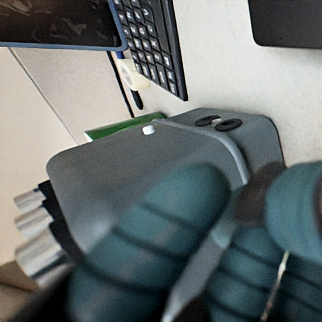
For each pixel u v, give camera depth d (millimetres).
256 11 112
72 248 89
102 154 130
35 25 210
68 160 127
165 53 216
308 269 80
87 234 78
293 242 56
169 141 139
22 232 99
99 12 235
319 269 81
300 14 98
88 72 337
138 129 174
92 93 357
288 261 88
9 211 361
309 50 130
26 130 324
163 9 187
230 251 64
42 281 82
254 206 70
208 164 64
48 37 221
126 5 212
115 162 116
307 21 98
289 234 56
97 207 82
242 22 150
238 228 72
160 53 222
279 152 185
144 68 254
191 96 248
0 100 285
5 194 344
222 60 184
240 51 165
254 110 190
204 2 163
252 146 151
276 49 144
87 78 340
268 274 62
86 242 78
